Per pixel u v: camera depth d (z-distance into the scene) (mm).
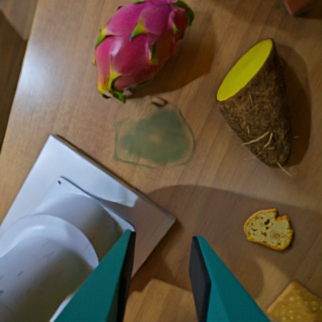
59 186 370
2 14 1240
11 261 252
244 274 381
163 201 373
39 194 382
